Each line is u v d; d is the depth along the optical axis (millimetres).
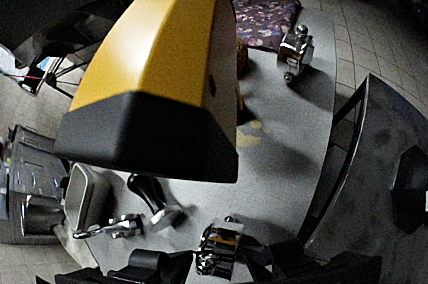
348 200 205
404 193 141
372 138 215
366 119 230
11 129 992
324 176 538
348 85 822
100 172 284
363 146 220
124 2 371
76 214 222
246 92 231
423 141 140
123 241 216
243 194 187
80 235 124
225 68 56
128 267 60
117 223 212
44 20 147
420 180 100
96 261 218
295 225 154
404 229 113
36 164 894
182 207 206
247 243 164
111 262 209
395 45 683
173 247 189
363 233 169
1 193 414
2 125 863
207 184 205
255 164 194
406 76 598
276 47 230
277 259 63
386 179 180
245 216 177
